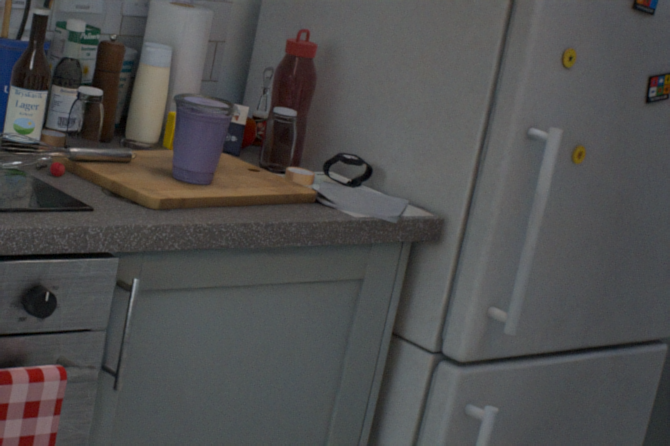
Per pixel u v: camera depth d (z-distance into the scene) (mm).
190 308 2526
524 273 2684
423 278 2810
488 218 2699
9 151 2652
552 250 2805
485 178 2705
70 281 2314
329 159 2830
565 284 2853
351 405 2787
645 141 2882
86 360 2369
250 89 3165
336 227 2593
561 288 2849
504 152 2675
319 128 3016
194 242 2430
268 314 2626
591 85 2750
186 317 2526
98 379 2447
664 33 2834
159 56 2867
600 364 2982
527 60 2642
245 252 2550
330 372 2746
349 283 2715
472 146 2728
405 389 2838
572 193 2796
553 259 2814
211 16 2961
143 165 2650
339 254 2671
